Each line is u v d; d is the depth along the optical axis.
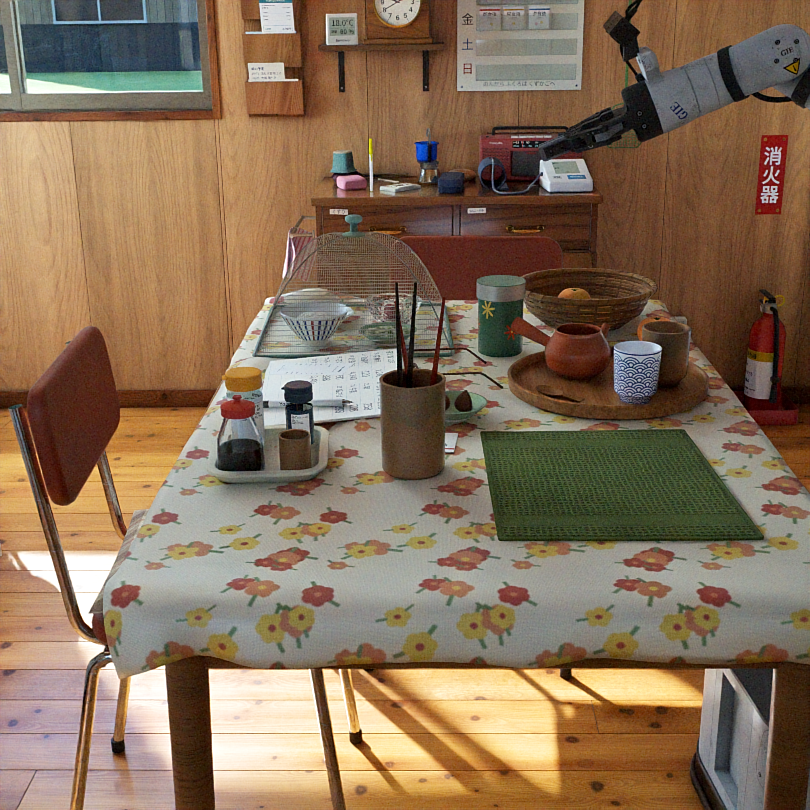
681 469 1.445
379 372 1.768
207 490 1.407
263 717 2.163
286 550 1.252
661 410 1.621
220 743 2.089
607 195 3.573
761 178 3.545
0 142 3.555
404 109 3.499
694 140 3.513
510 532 1.280
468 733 2.108
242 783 1.981
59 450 1.508
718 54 1.484
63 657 2.370
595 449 1.511
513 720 2.144
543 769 2.007
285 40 3.390
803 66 1.456
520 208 3.210
